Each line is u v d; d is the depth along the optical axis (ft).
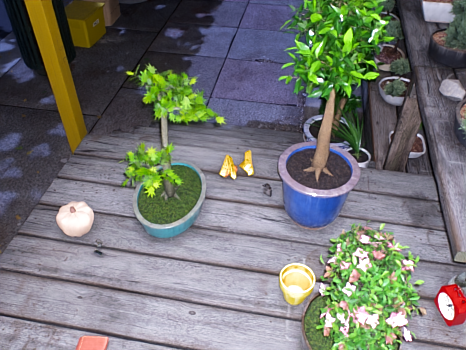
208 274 4.636
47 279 4.588
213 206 5.351
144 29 14.739
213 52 13.567
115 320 4.249
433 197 5.468
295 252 4.847
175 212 4.919
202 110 4.261
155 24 15.026
